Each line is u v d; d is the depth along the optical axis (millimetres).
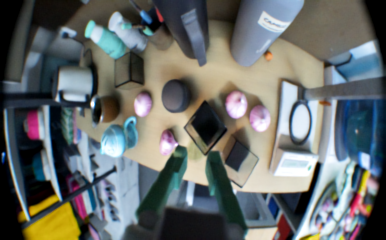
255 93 314
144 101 334
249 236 350
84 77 343
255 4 115
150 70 366
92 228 841
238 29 202
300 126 271
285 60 287
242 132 327
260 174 321
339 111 185
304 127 267
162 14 158
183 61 346
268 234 335
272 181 314
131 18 329
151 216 68
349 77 166
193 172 358
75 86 301
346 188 254
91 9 221
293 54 278
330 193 336
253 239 348
